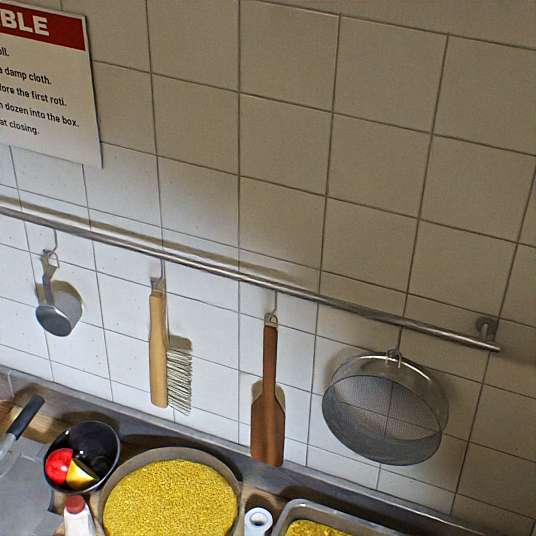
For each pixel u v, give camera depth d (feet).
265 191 4.875
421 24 3.988
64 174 5.384
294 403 5.812
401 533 5.726
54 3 4.678
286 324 5.414
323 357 5.460
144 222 5.365
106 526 5.811
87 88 4.899
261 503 6.281
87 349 6.314
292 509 5.864
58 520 5.975
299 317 5.338
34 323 6.371
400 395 5.400
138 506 5.921
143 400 6.417
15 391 6.833
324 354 5.442
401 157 4.425
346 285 5.050
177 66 4.615
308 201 4.804
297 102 4.467
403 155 4.414
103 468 6.394
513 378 4.985
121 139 5.050
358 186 4.624
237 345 5.693
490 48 3.934
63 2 4.653
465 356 5.024
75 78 4.890
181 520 5.853
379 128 4.377
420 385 4.914
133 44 4.639
